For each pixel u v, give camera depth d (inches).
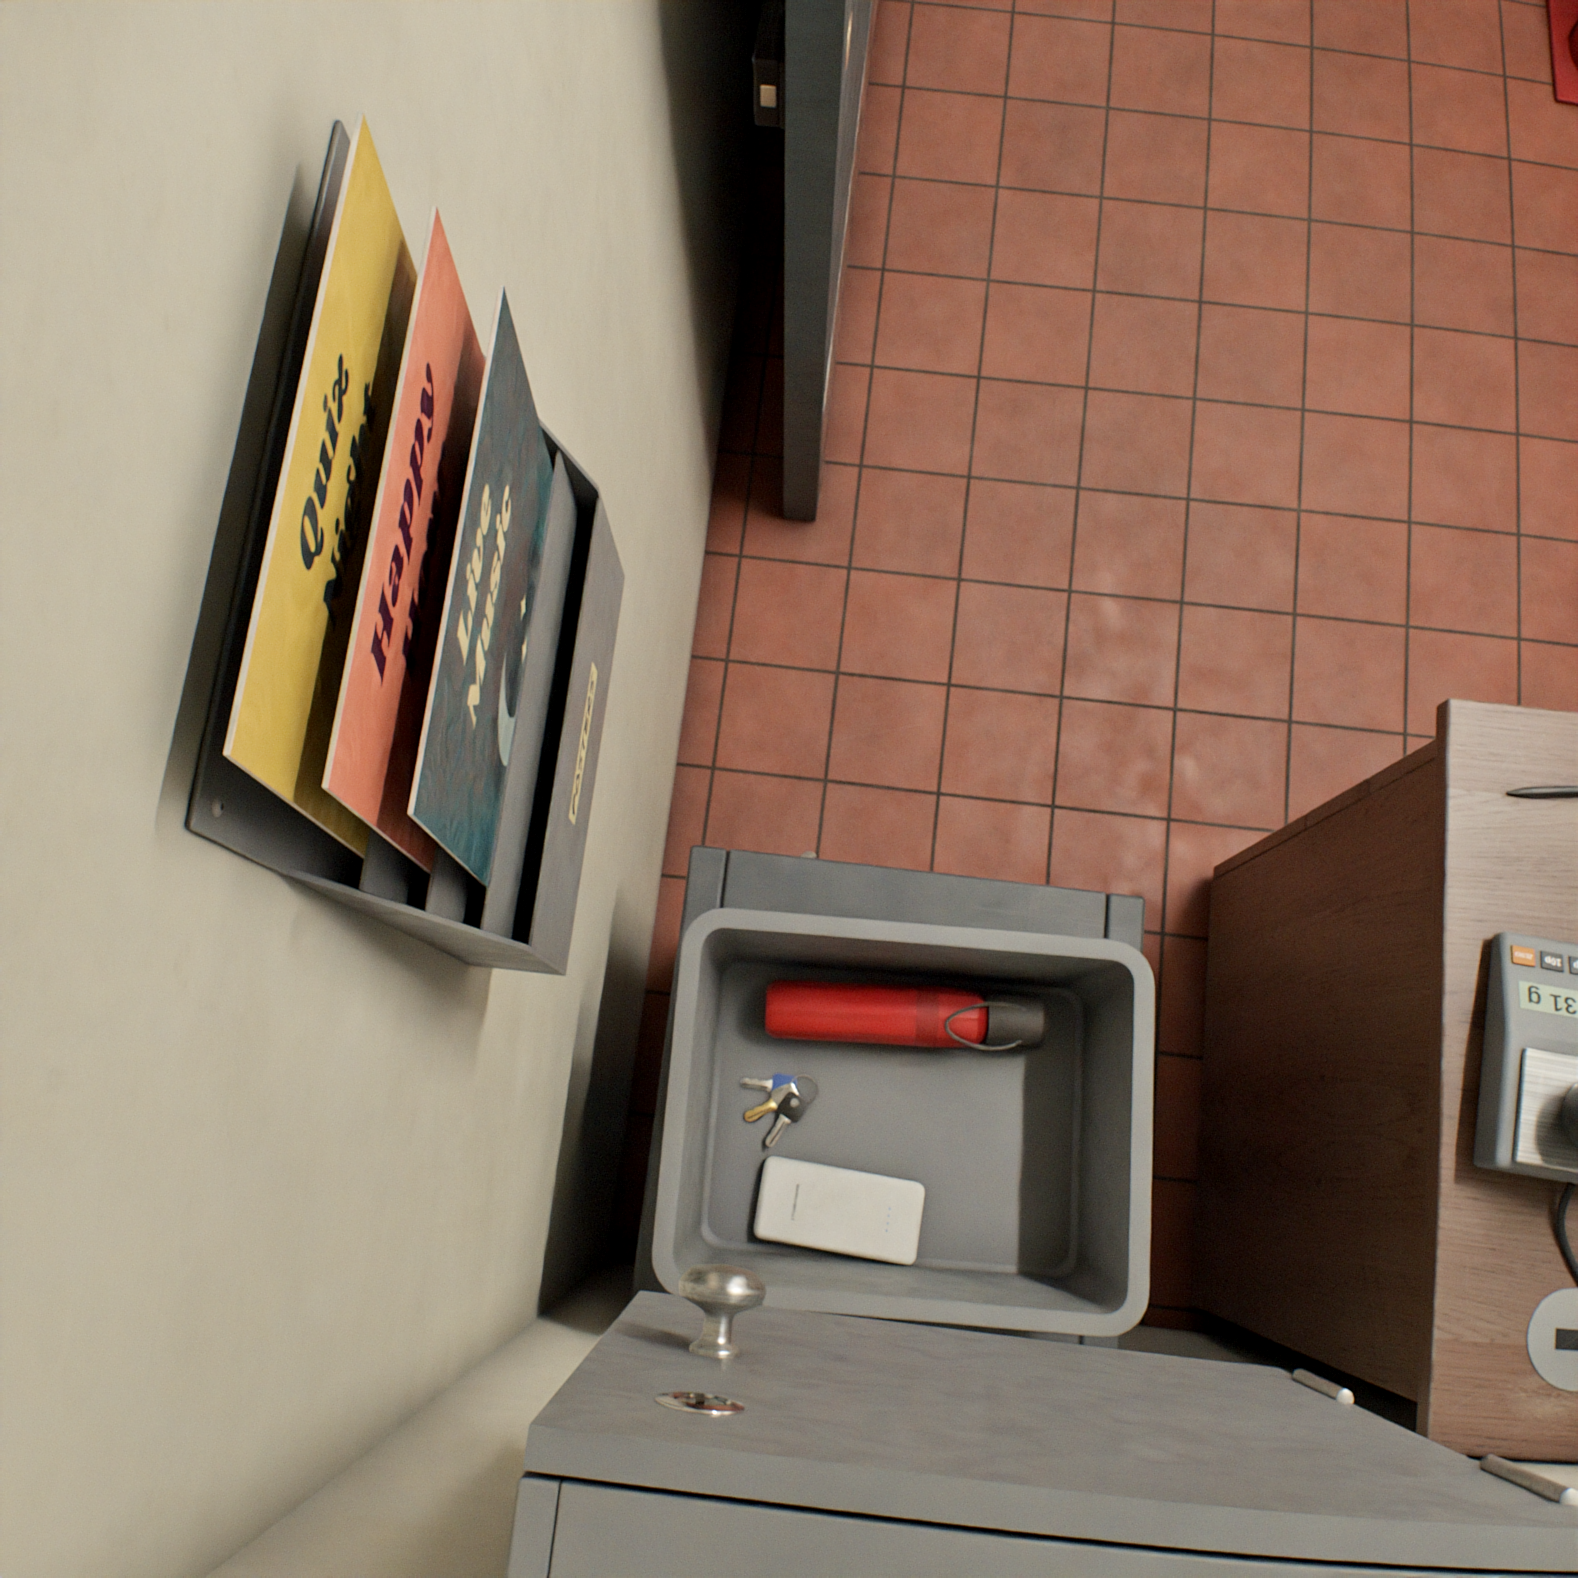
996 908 53.36
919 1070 51.87
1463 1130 44.72
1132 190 84.86
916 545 80.00
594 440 42.96
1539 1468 42.02
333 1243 26.18
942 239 84.15
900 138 85.63
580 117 36.20
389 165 22.73
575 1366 42.70
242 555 18.78
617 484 48.00
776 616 79.09
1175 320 83.00
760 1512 16.25
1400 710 77.89
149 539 16.29
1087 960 47.52
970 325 82.95
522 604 27.60
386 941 27.30
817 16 43.63
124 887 16.63
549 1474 16.64
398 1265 31.00
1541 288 83.52
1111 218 84.45
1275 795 76.86
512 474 25.16
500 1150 40.86
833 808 76.70
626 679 55.07
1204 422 81.60
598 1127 62.16
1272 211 84.56
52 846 14.94
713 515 80.40
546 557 29.28
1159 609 79.16
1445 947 45.99
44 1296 15.66
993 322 82.98
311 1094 24.03
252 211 17.95
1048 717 77.81
